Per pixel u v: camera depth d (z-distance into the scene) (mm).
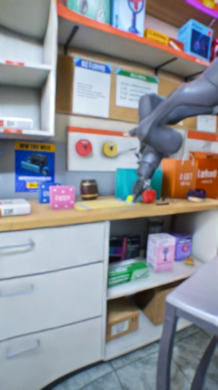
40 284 800
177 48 1143
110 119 1232
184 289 598
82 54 1100
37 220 741
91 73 1129
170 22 1282
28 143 1054
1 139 997
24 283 772
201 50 1236
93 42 1015
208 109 834
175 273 1184
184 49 1212
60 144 1124
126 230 1406
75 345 921
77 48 1081
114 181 1306
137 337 1169
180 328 1242
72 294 869
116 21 953
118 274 1046
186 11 1213
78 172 1194
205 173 1545
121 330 1159
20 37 945
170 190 1259
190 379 1028
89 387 967
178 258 1326
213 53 1264
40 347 844
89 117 1180
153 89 1316
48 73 838
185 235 1357
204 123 1557
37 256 778
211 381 1039
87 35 949
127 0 958
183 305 531
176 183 1242
